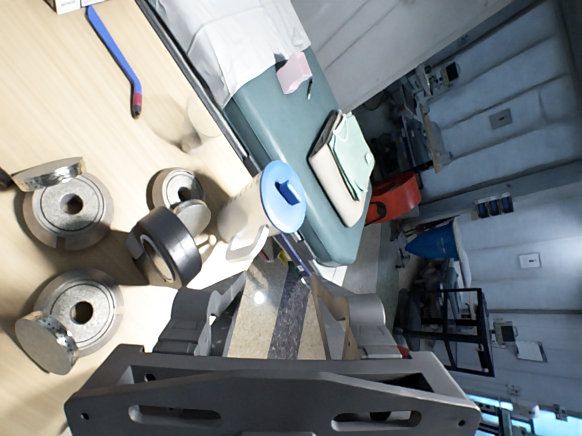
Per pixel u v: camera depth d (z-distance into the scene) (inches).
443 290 111.76
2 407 8.30
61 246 10.48
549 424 150.99
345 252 37.20
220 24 25.42
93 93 12.41
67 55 11.73
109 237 12.00
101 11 13.29
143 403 2.56
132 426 2.65
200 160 16.85
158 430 2.67
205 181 16.89
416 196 81.73
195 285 15.09
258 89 28.50
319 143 34.65
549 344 126.69
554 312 145.20
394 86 183.03
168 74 15.99
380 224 124.78
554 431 147.86
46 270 9.95
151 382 2.59
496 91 147.00
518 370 120.80
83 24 12.48
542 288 148.02
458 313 129.91
